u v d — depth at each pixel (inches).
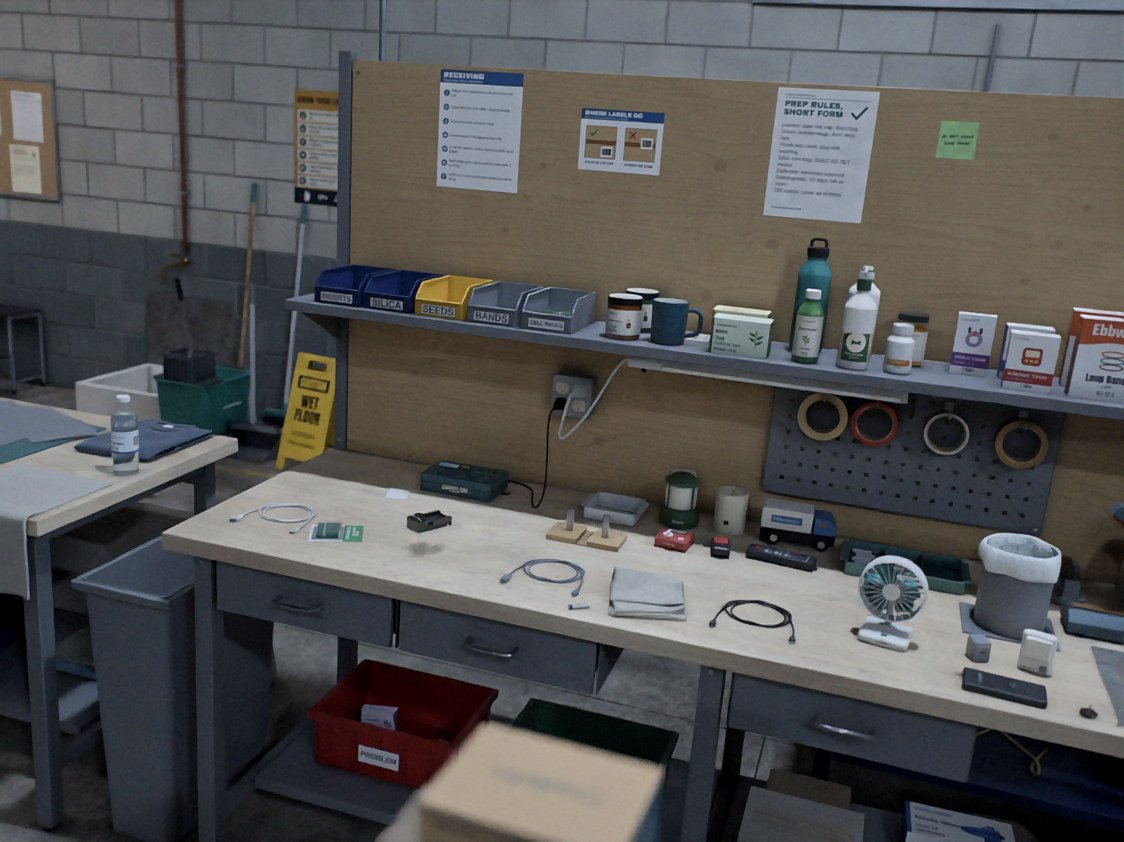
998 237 88.79
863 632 77.85
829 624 80.36
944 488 94.28
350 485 103.36
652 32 199.97
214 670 92.83
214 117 233.70
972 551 95.42
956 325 91.42
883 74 189.04
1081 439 90.39
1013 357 82.93
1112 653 79.13
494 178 101.55
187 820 104.79
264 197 234.40
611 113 96.57
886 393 86.08
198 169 238.06
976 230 89.19
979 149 87.72
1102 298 87.40
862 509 97.69
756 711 76.61
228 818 108.10
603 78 96.09
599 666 80.75
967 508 94.69
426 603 82.07
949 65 185.42
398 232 106.07
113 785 103.02
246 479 207.97
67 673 118.34
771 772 104.75
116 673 98.80
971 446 92.72
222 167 236.00
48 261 257.14
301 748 107.23
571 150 98.55
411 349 108.65
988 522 93.76
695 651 75.75
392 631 85.63
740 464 100.38
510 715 130.55
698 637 76.66
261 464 217.50
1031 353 82.40
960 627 81.56
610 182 98.08
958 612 84.25
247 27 226.21
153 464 110.19
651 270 98.77
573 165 98.82
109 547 130.77
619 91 95.90
